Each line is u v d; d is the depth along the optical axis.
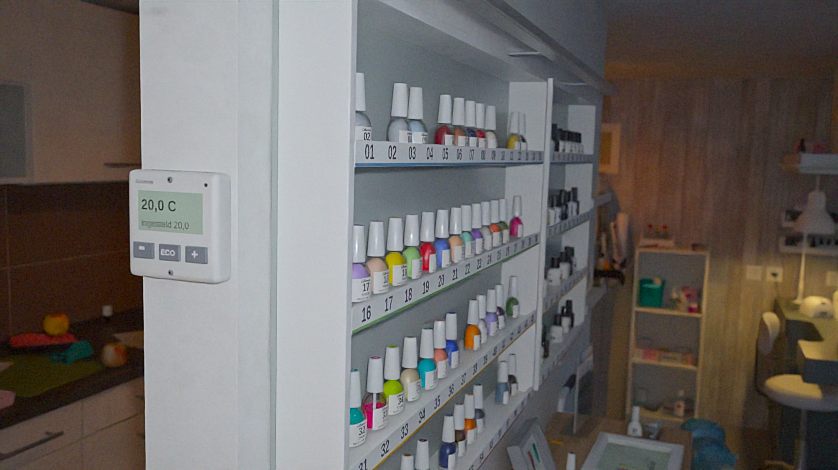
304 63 0.652
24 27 2.233
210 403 0.661
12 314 2.672
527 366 1.446
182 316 0.663
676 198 4.487
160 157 0.655
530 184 1.409
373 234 0.797
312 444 0.686
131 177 0.638
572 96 1.692
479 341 1.162
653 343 4.596
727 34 2.840
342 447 0.675
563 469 1.712
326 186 0.656
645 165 4.532
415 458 0.987
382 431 0.817
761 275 4.361
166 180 0.625
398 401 0.866
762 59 3.499
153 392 0.683
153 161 0.658
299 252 0.672
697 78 4.381
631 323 4.376
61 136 2.387
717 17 2.511
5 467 1.981
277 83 0.663
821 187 4.207
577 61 1.315
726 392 4.492
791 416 3.818
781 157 4.264
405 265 0.856
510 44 1.421
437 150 0.853
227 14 0.617
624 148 4.566
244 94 0.629
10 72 2.199
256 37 0.640
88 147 2.494
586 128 1.980
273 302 0.686
